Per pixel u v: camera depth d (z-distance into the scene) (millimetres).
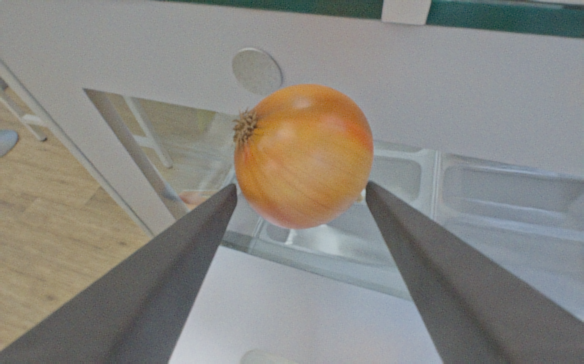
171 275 86
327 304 429
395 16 166
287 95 152
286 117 142
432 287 87
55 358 56
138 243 1671
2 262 1654
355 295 434
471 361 67
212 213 129
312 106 144
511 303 68
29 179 1994
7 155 2138
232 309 433
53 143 2182
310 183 140
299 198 143
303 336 407
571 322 62
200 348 406
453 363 75
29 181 1984
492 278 77
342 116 144
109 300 72
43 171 2028
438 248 93
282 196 144
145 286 78
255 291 445
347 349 395
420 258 95
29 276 1596
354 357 389
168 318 83
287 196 143
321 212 148
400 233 114
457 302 73
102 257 1635
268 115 147
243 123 146
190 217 124
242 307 433
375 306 423
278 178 141
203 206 137
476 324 65
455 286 76
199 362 396
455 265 84
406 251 108
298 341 404
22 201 1891
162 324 80
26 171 2038
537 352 55
